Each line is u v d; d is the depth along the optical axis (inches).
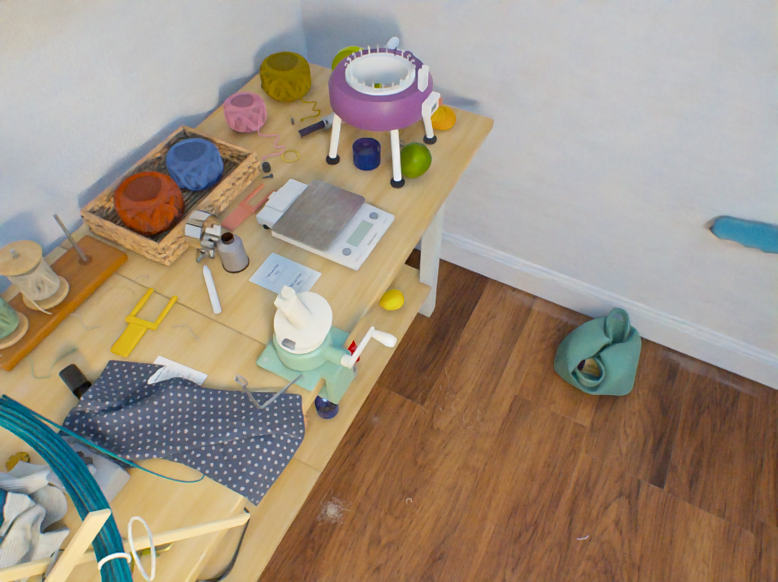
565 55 51.69
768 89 45.96
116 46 43.22
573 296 73.14
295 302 32.18
